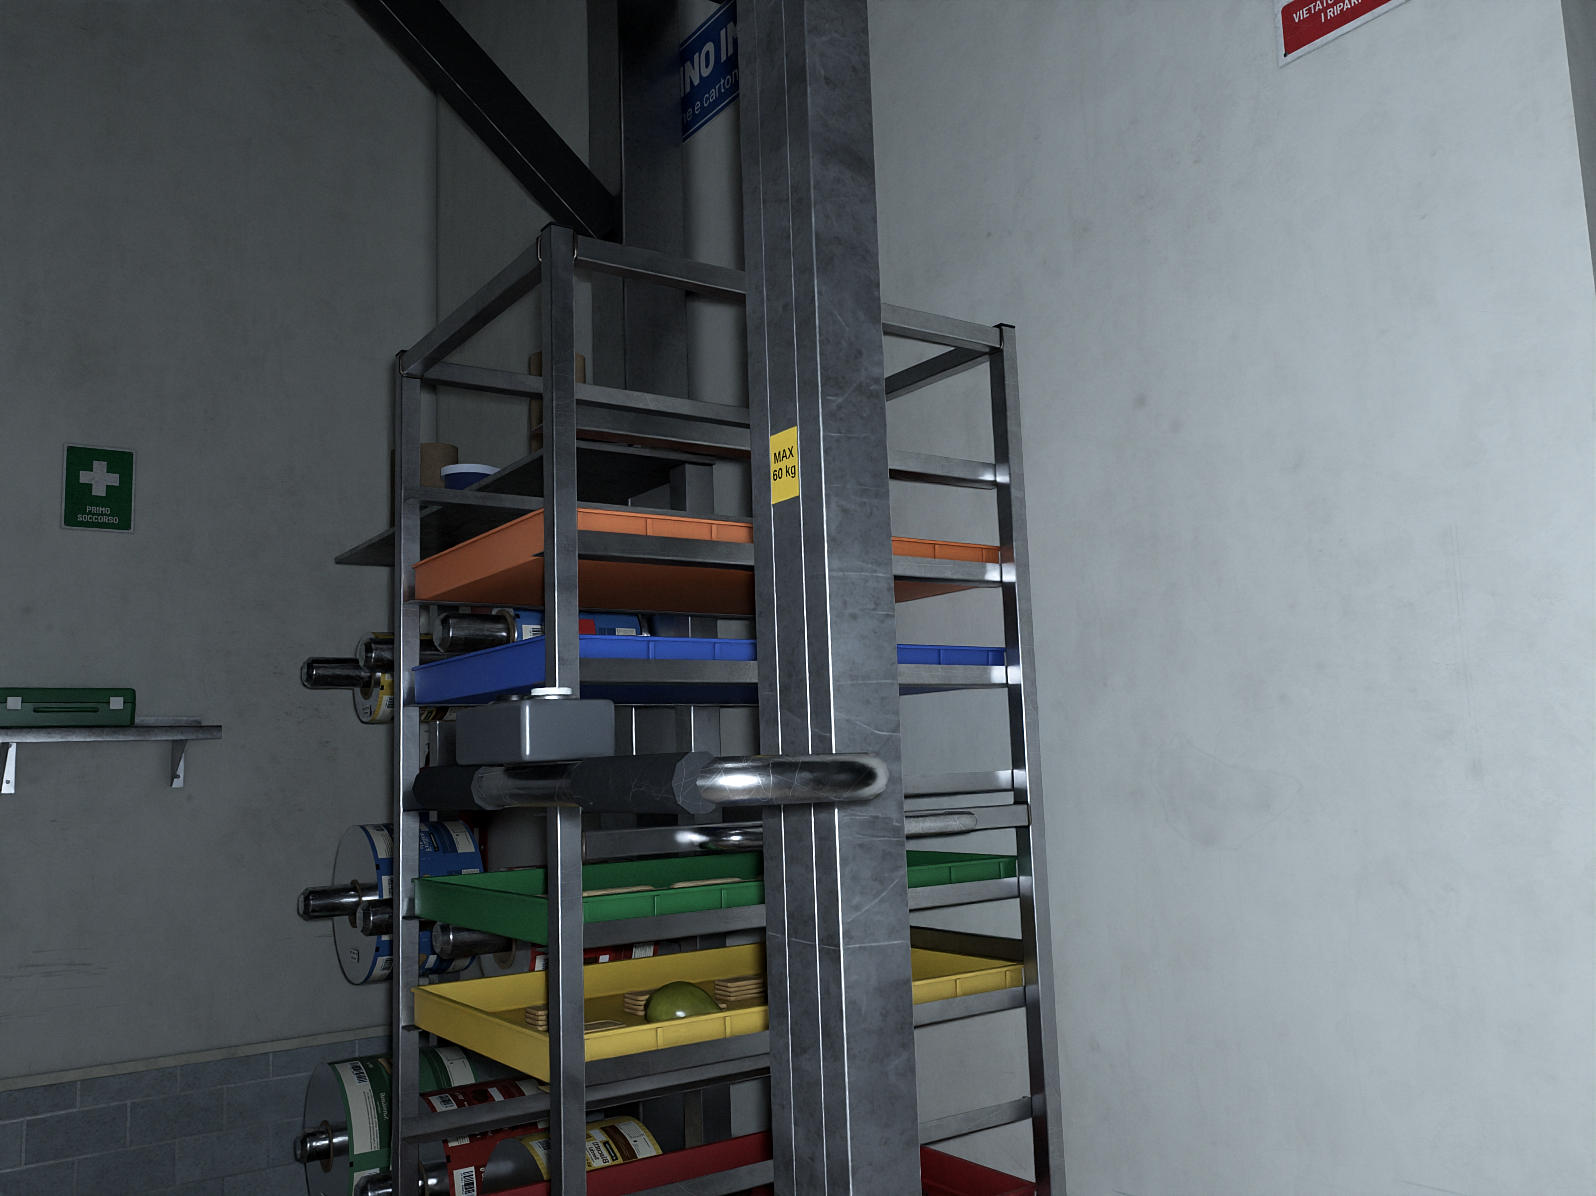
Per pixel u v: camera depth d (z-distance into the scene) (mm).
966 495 1747
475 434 3253
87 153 3087
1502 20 1182
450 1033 1416
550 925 1189
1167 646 1461
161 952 2963
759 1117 2085
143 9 3201
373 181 3483
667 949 2178
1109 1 1576
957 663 1537
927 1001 1448
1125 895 1494
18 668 2873
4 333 2940
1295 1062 1306
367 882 2454
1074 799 1564
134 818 2966
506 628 1944
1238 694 1381
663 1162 1670
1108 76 1572
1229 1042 1371
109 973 2899
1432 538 1214
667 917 1266
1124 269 1537
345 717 3263
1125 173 1543
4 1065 2767
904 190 1886
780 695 922
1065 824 1574
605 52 2397
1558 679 1117
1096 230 1576
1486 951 1157
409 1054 1520
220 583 3135
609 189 2358
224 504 3163
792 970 894
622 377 2281
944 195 1812
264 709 3156
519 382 1709
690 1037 1275
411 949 1537
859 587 898
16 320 2957
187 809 3031
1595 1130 1077
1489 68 1190
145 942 2947
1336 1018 1272
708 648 1343
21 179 2999
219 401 3187
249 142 3308
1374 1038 1239
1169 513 1467
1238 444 1395
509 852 2959
